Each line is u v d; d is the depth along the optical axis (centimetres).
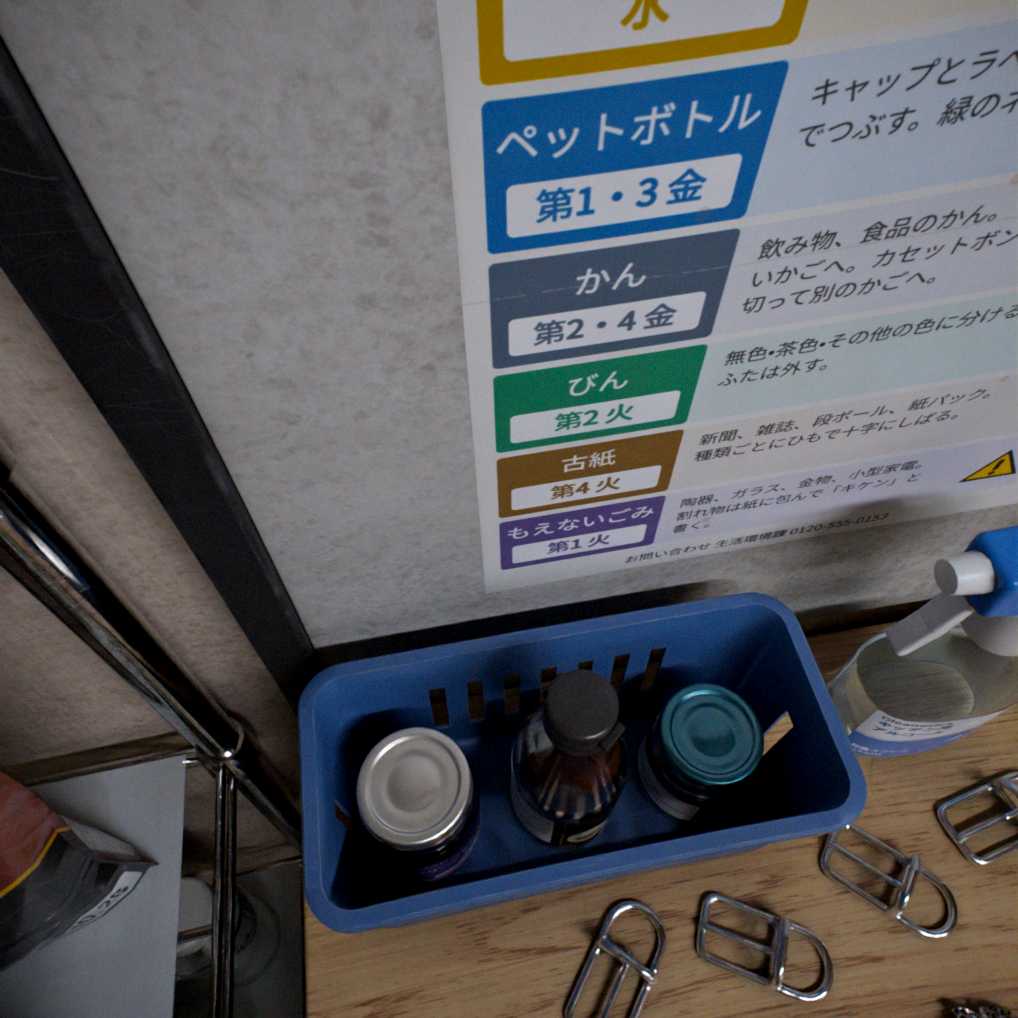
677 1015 45.9
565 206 24.8
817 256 28.6
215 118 20.8
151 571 41.0
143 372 26.0
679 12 20.9
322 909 37.2
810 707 43.2
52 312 23.6
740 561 47.8
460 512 37.6
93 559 36.1
